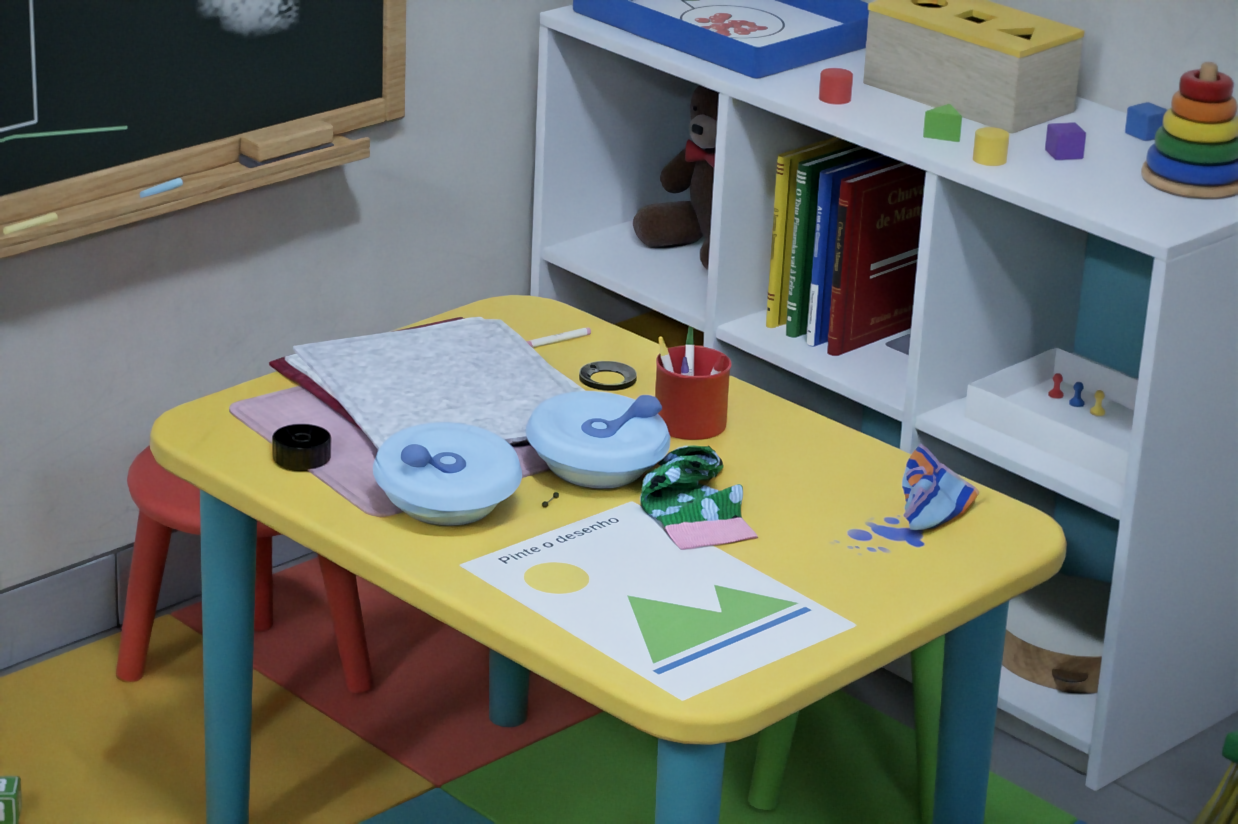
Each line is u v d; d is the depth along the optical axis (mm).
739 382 3084
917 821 3264
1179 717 3429
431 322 3189
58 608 3515
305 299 3633
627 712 2512
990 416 3380
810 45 3537
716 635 2605
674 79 3878
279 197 3548
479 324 3149
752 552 2748
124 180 3348
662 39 3587
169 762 3307
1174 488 3245
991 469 3552
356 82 3552
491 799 3268
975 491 2842
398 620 3616
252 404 2979
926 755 3223
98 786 3257
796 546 2762
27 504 3439
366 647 3441
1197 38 3345
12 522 3433
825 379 3498
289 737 3365
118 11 3273
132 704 3414
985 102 3373
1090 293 3545
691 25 3544
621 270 3756
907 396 3401
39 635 3509
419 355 3064
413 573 2684
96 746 3331
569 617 2623
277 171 3428
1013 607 3516
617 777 3319
